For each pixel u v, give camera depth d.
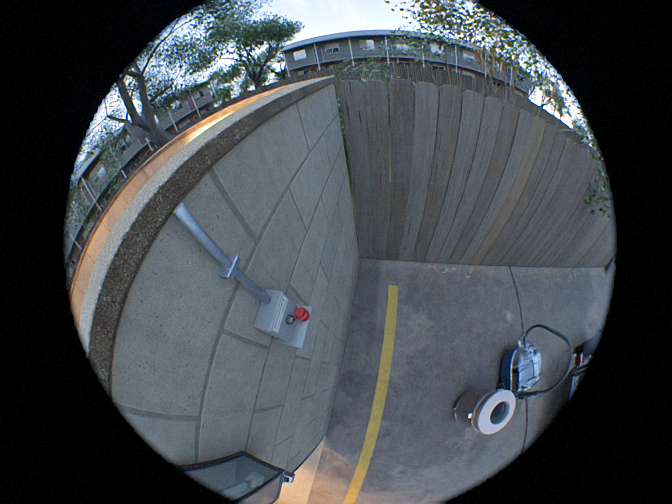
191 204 0.217
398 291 1.908
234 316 0.319
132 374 0.082
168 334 0.167
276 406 0.438
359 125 1.019
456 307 1.670
